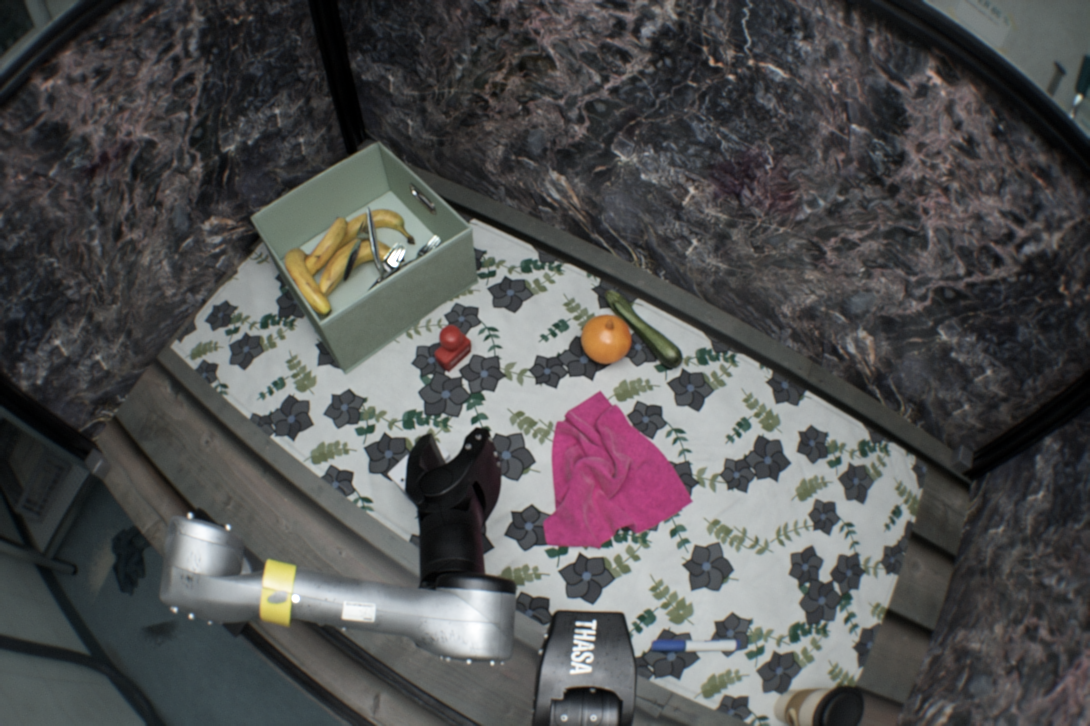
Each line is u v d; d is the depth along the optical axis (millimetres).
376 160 998
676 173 784
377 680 668
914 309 679
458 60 824
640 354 921
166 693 1295
